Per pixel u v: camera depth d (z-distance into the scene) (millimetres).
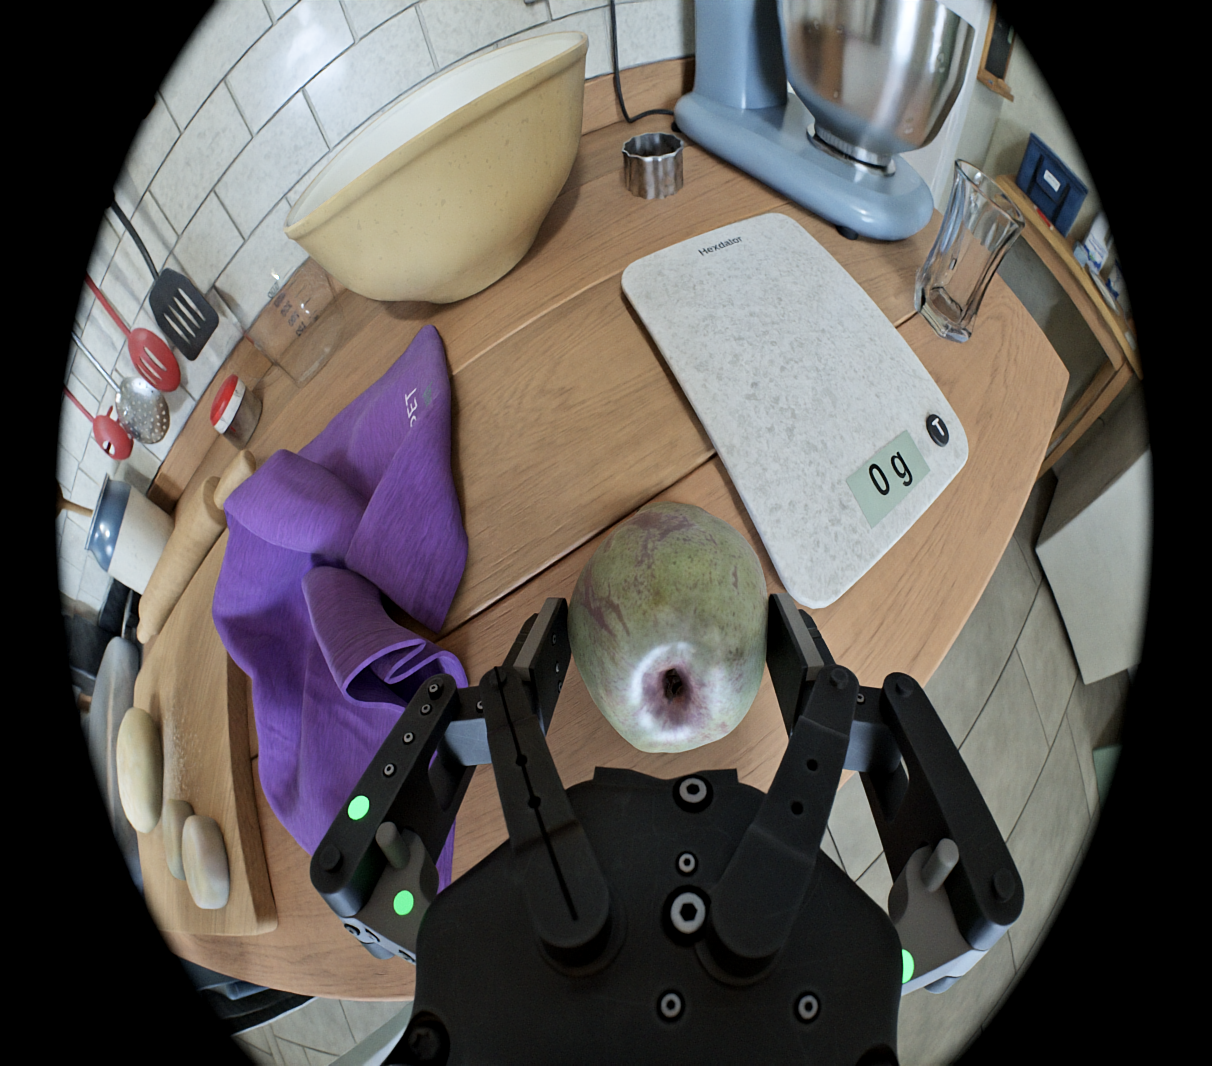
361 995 103
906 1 88
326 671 173
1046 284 655
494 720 78
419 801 66
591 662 108
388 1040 224
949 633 130
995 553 135
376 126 256
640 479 193
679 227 275
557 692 117
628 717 103
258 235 258
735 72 278
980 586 132
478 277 257
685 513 120
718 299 209
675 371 194
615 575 107
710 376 188
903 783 61
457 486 213
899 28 106
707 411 180
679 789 61
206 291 240
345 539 170
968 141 622
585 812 59
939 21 83
